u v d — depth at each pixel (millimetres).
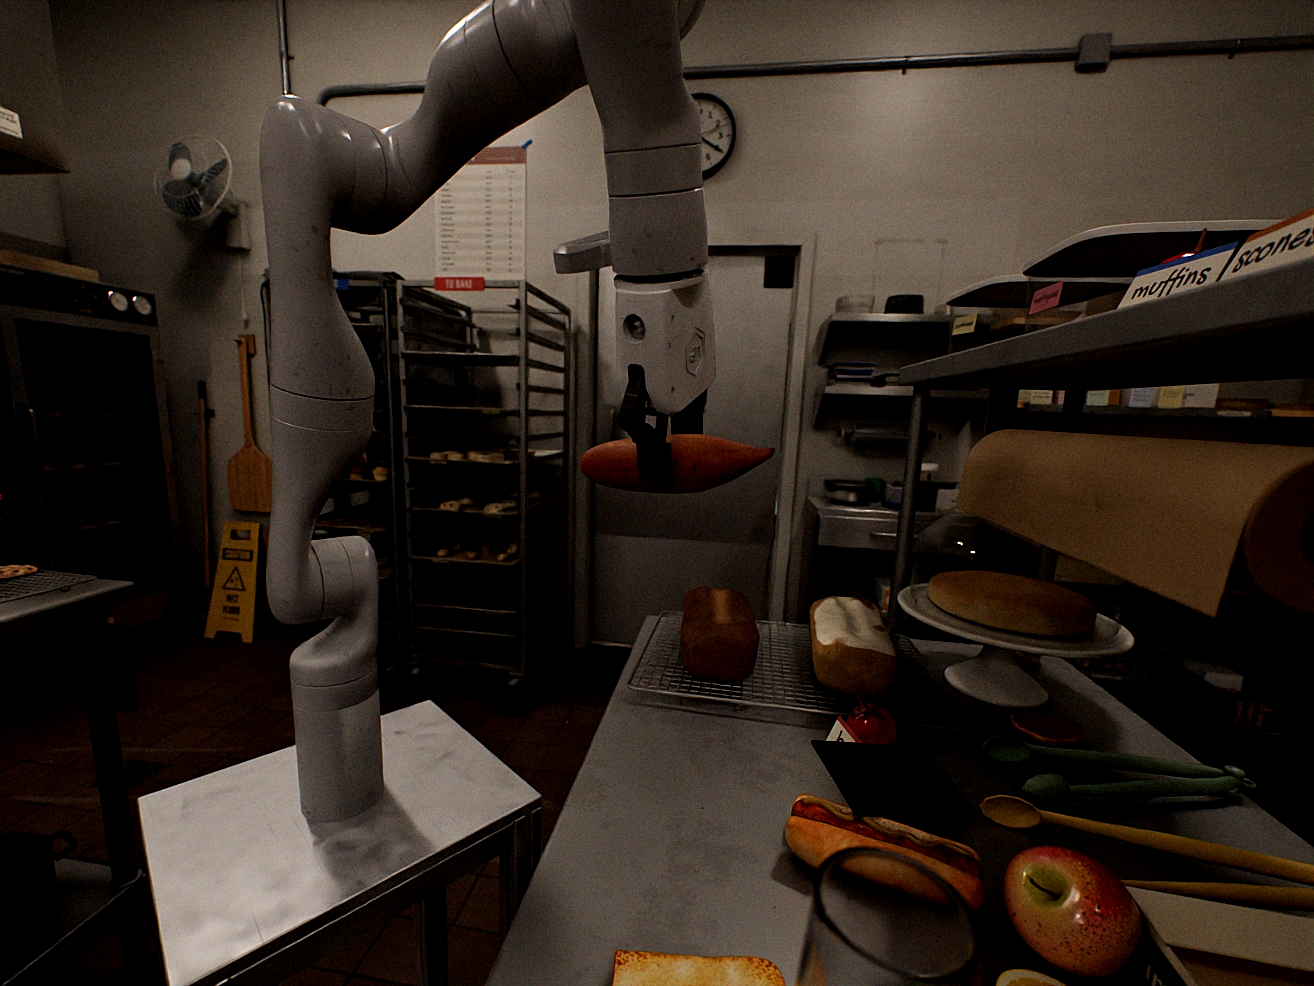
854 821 480
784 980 387
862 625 799
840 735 631
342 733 657
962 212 2446
